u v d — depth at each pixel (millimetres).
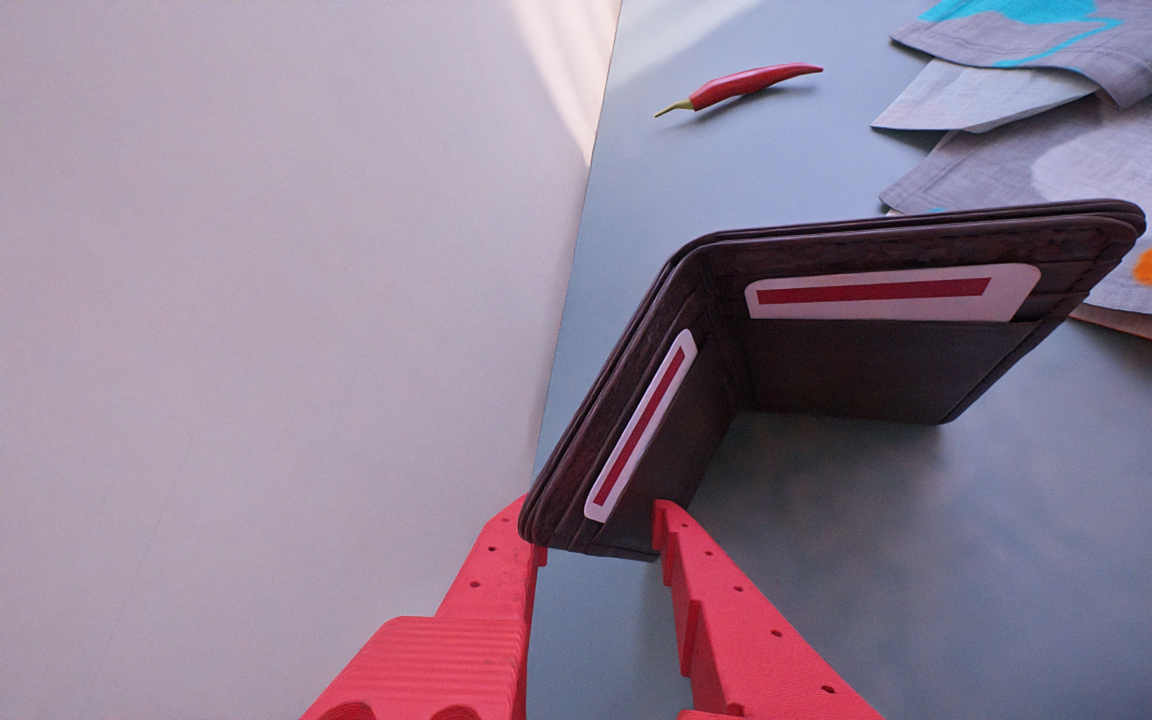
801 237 78
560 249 275
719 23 268
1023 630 114
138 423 92
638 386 89
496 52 216
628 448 94
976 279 75
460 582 76
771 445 156
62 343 82
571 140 294
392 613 150
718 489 157
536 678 154
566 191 285
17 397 77
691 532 94
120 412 89
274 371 117
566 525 86
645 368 90
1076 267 69
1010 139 166
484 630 54
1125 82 148
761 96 229
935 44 197
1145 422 122
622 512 102
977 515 127
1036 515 122
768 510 148
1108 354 131
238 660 107
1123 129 152
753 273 90
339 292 135
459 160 188
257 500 112
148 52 95
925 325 89
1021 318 83
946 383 109
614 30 382
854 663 124
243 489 109
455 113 186
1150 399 123
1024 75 167
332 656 130
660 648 143
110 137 89
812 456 150
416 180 165
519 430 226
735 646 65
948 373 105
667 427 106
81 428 84
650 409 96
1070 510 120
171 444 97
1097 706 104
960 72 185
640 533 120
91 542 85
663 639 144
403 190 159
